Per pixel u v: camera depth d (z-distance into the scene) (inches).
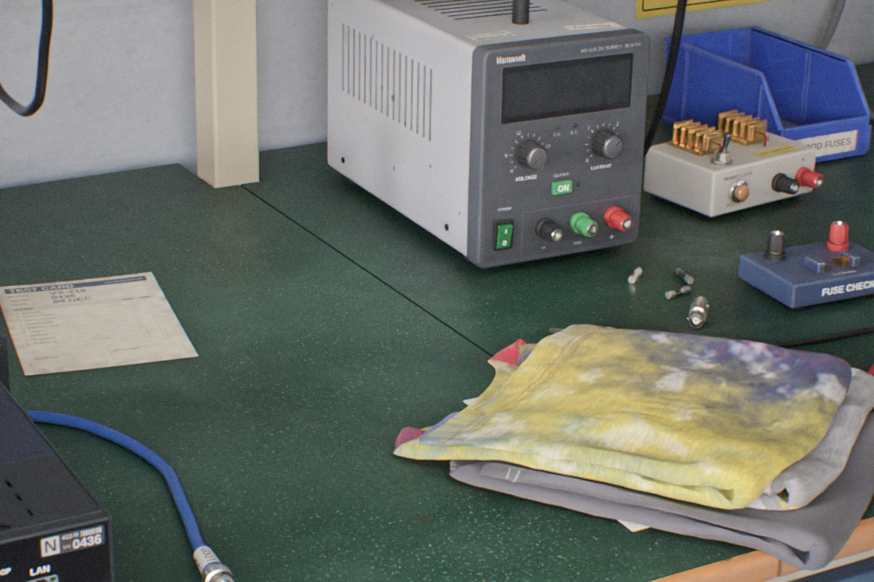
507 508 40.43
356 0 56.88
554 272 53.29
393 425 44.03
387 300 51.11
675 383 43.79
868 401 43.94
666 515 39.63
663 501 39.42
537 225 52.92
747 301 51.58
